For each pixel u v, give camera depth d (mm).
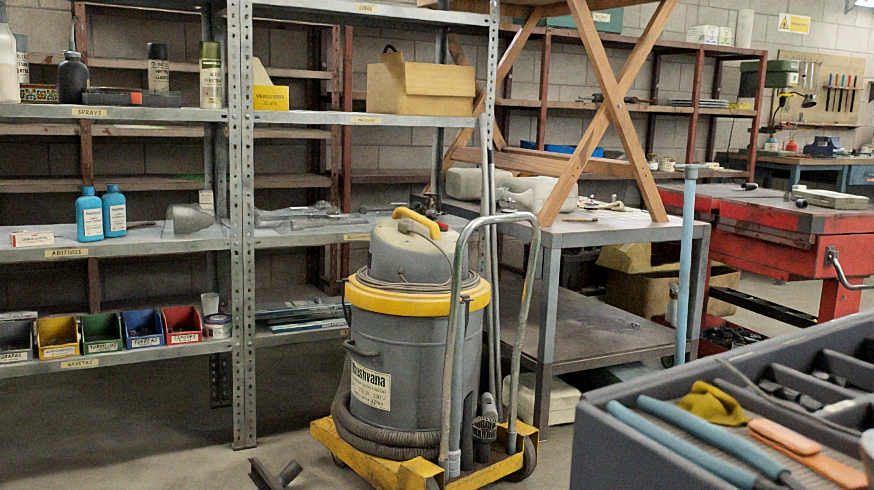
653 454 572
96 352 2144
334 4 2267
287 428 2563
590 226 2557
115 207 2181
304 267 4096
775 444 604
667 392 697
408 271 2048
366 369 2109
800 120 5673
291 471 2125
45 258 2019
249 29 2160
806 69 5684
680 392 705
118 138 3529
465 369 2122
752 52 4852
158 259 3719
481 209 2656
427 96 2547
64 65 2172
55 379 2920
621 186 5080
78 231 2092
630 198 5140
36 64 3299
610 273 4194
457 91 2579
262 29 3750
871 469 490
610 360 2615
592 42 2420
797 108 5755
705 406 657
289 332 2411
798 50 5671
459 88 2583
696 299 2767
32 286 3472
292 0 2205
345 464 2274
